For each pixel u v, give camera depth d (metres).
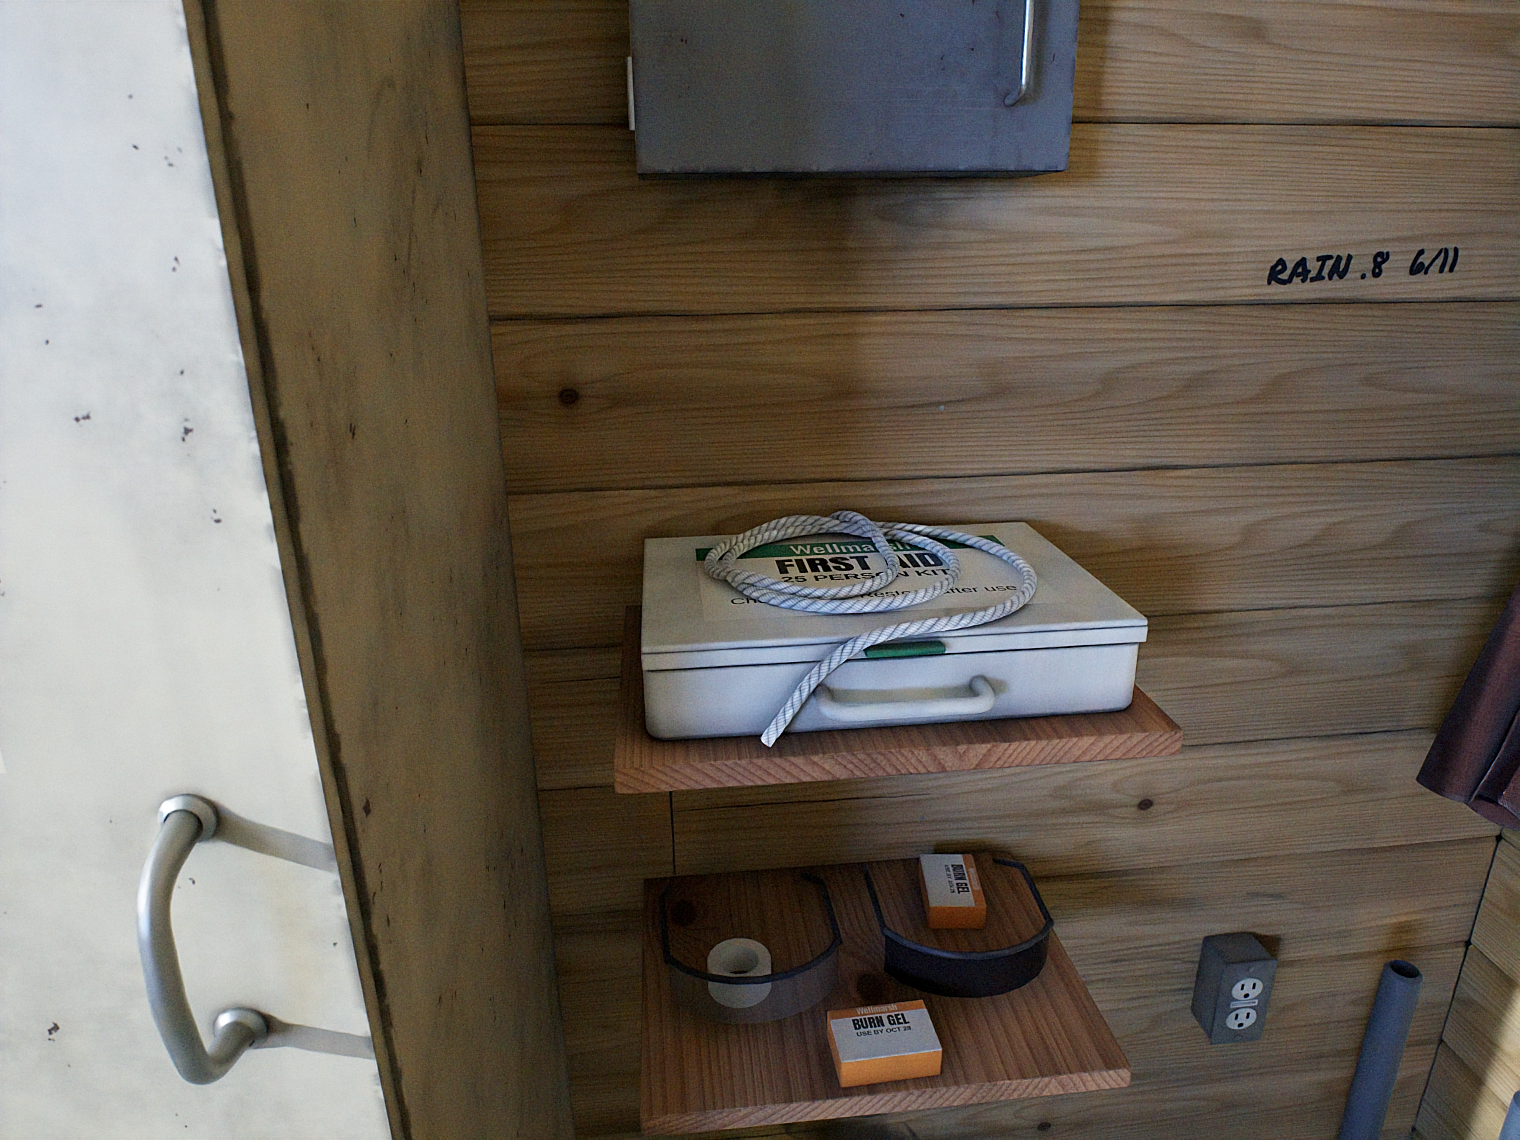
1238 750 0.947
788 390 0.786
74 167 0.284
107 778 0.348
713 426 0.790
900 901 0.885
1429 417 0.853
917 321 0.779
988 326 0.786
